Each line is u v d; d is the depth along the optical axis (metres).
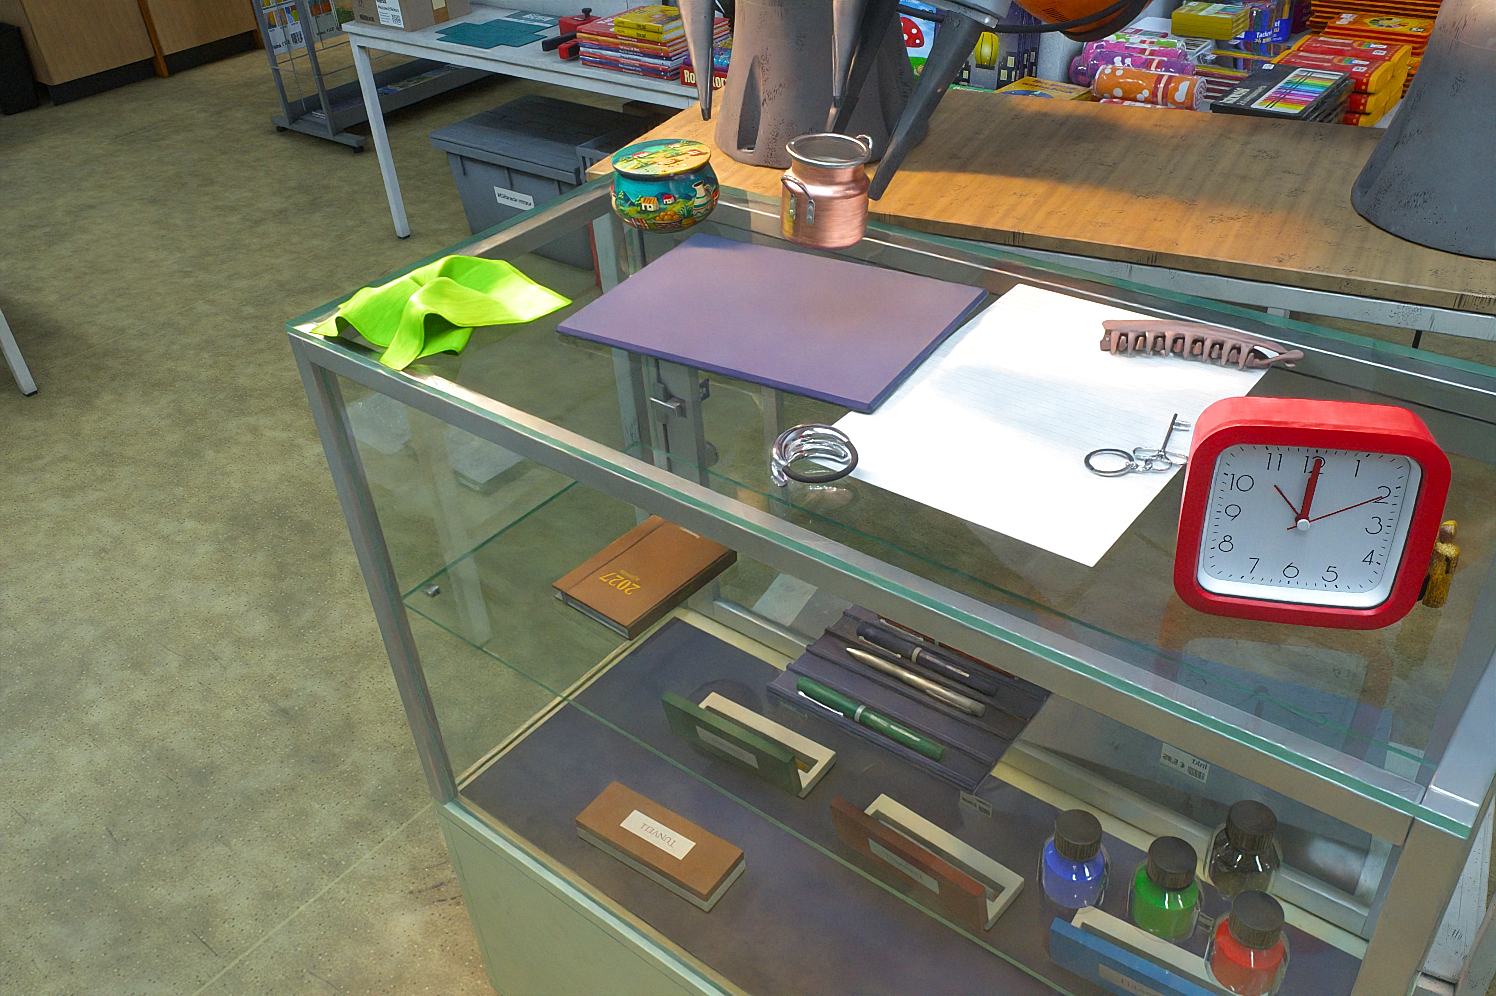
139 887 1.818
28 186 4.408
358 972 1.674
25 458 2.853
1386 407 0.606
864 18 0.874
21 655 2.273
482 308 0.992
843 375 0.876
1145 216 1.159
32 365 3.242
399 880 1.795
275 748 2.031
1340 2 2.510
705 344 0.929
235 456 2.794
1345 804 0.573
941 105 1.459
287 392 3.023
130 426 2.941
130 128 4.889
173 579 2.431
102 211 4.146
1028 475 0.775
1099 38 1.200
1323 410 0.605
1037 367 0.883
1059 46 2.457
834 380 0.872
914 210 1.209
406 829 1.872
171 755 2.035
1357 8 2.497
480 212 3.651
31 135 4.907
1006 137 1.356
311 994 1.651
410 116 4.759
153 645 2.270
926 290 0.977
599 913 1.223
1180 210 1.164
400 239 3.764
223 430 2.894
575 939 1.292
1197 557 0.639
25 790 1.994
